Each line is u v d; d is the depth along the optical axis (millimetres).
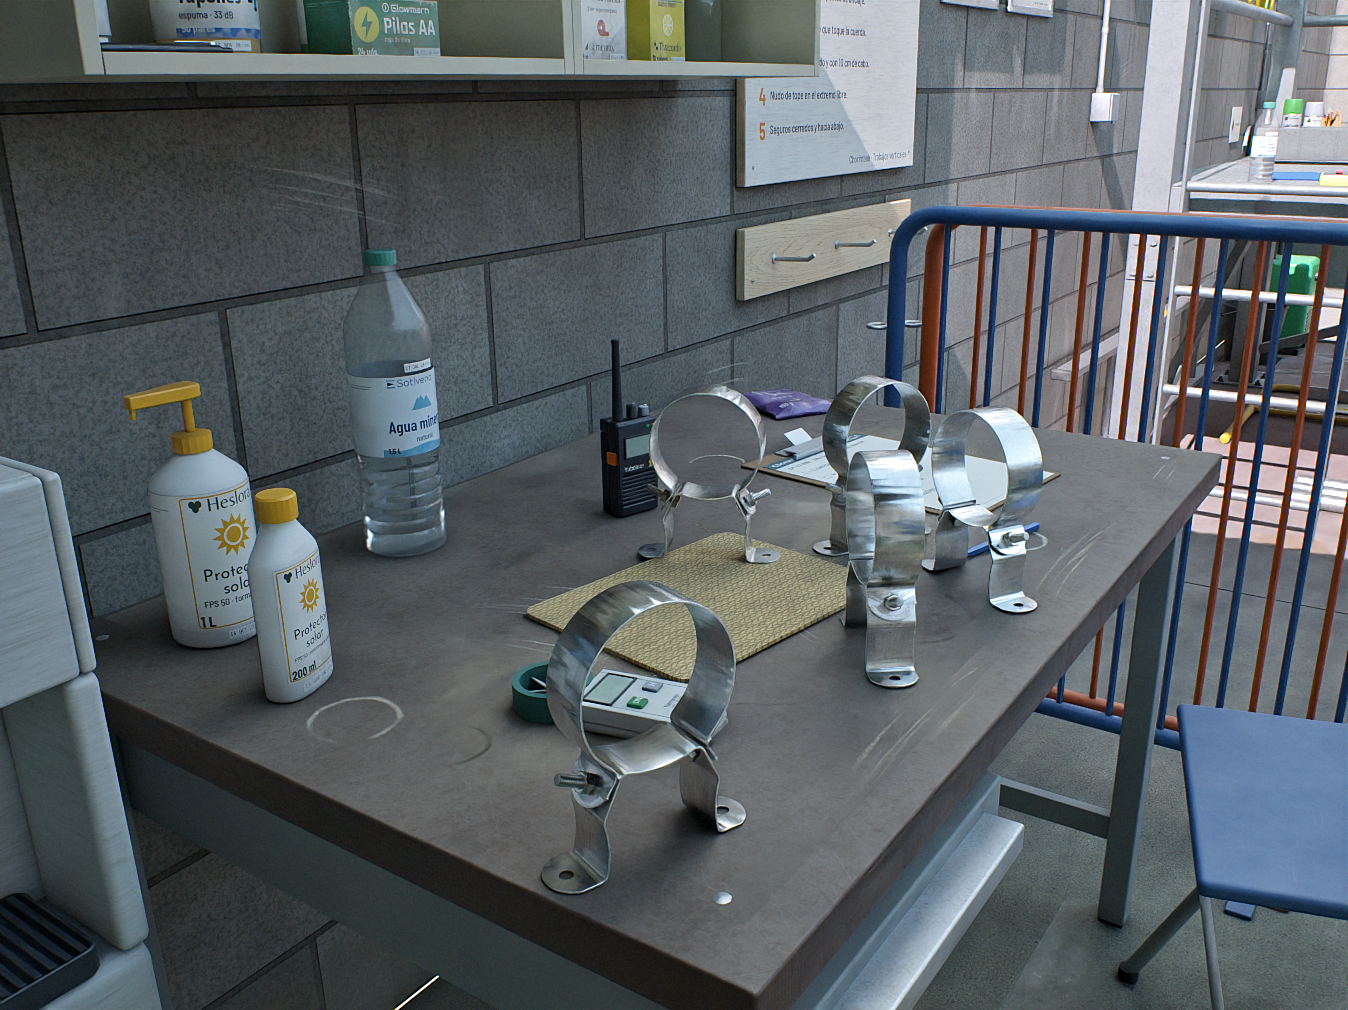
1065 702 2132
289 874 1003
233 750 885
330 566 1234
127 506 1183
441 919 892
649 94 1760
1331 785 1325
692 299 1950
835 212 2279
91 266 1109
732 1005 648
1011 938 1768
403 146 1394
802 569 1191
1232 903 1820
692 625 1070
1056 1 3115
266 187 1251
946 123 2665
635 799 816
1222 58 4844
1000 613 1096
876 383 1209
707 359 2019
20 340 1067
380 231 1388
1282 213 3121
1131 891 1782
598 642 682
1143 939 1759
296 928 1471
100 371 1135
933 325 2110
